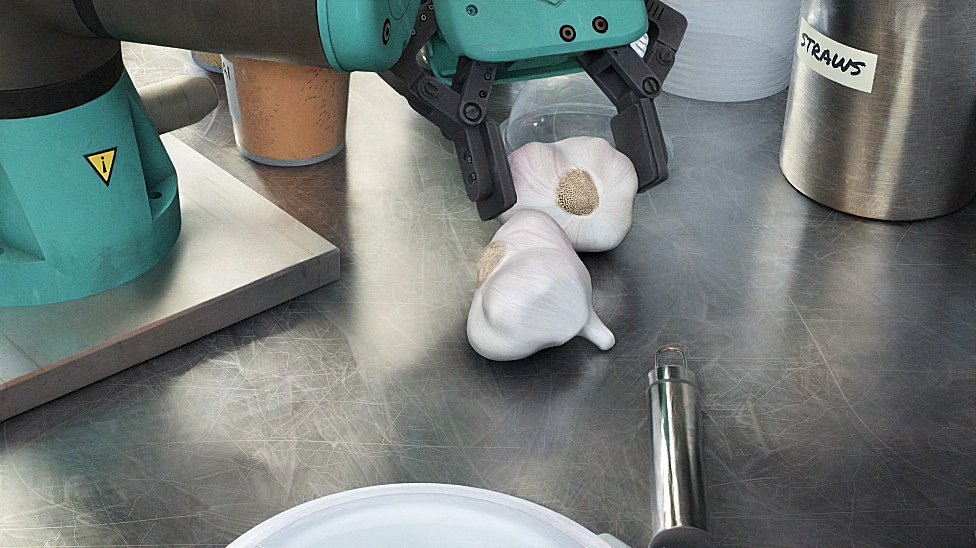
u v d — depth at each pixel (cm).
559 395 65.3
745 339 69.2
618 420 64.0
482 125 70.6
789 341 69.2
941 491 60.8
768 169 82.7
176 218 71.1
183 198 74.7
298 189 79.4
